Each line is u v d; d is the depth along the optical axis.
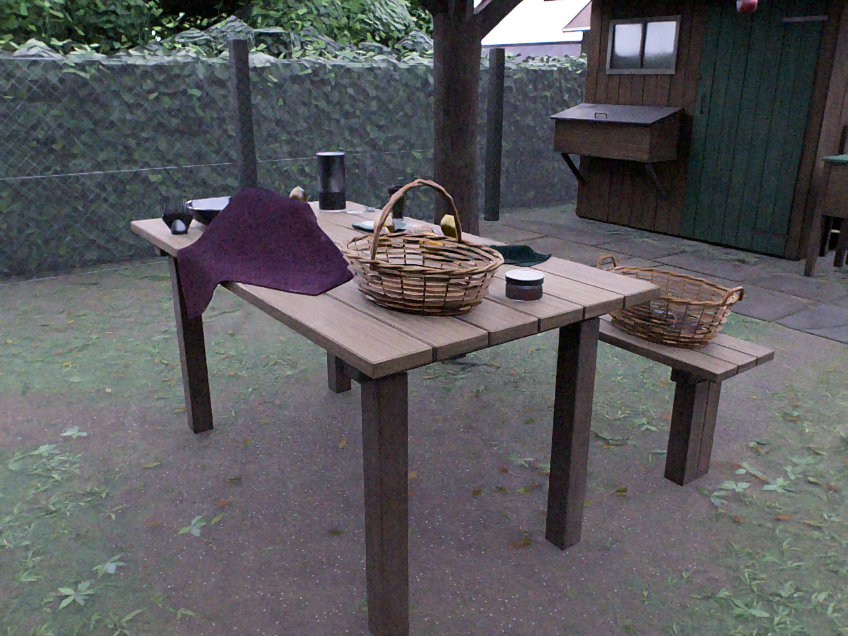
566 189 7.131
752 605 1.699
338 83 5.337
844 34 4.408
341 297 1.549
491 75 5.799
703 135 5.192
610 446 2.429
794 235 4.808
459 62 3.575
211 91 4.796
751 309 3.856
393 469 1.436
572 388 1.739
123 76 4.450
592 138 5.597
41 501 2.097
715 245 5.323
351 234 2.162
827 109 4.529
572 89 6.812
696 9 5.066
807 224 4.779
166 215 2.135
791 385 2.911
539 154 6.749
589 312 1.513
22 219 4.007
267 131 4.727
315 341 1.363
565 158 5.964
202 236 1.908
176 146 4.403
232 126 4.944
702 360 2.003
